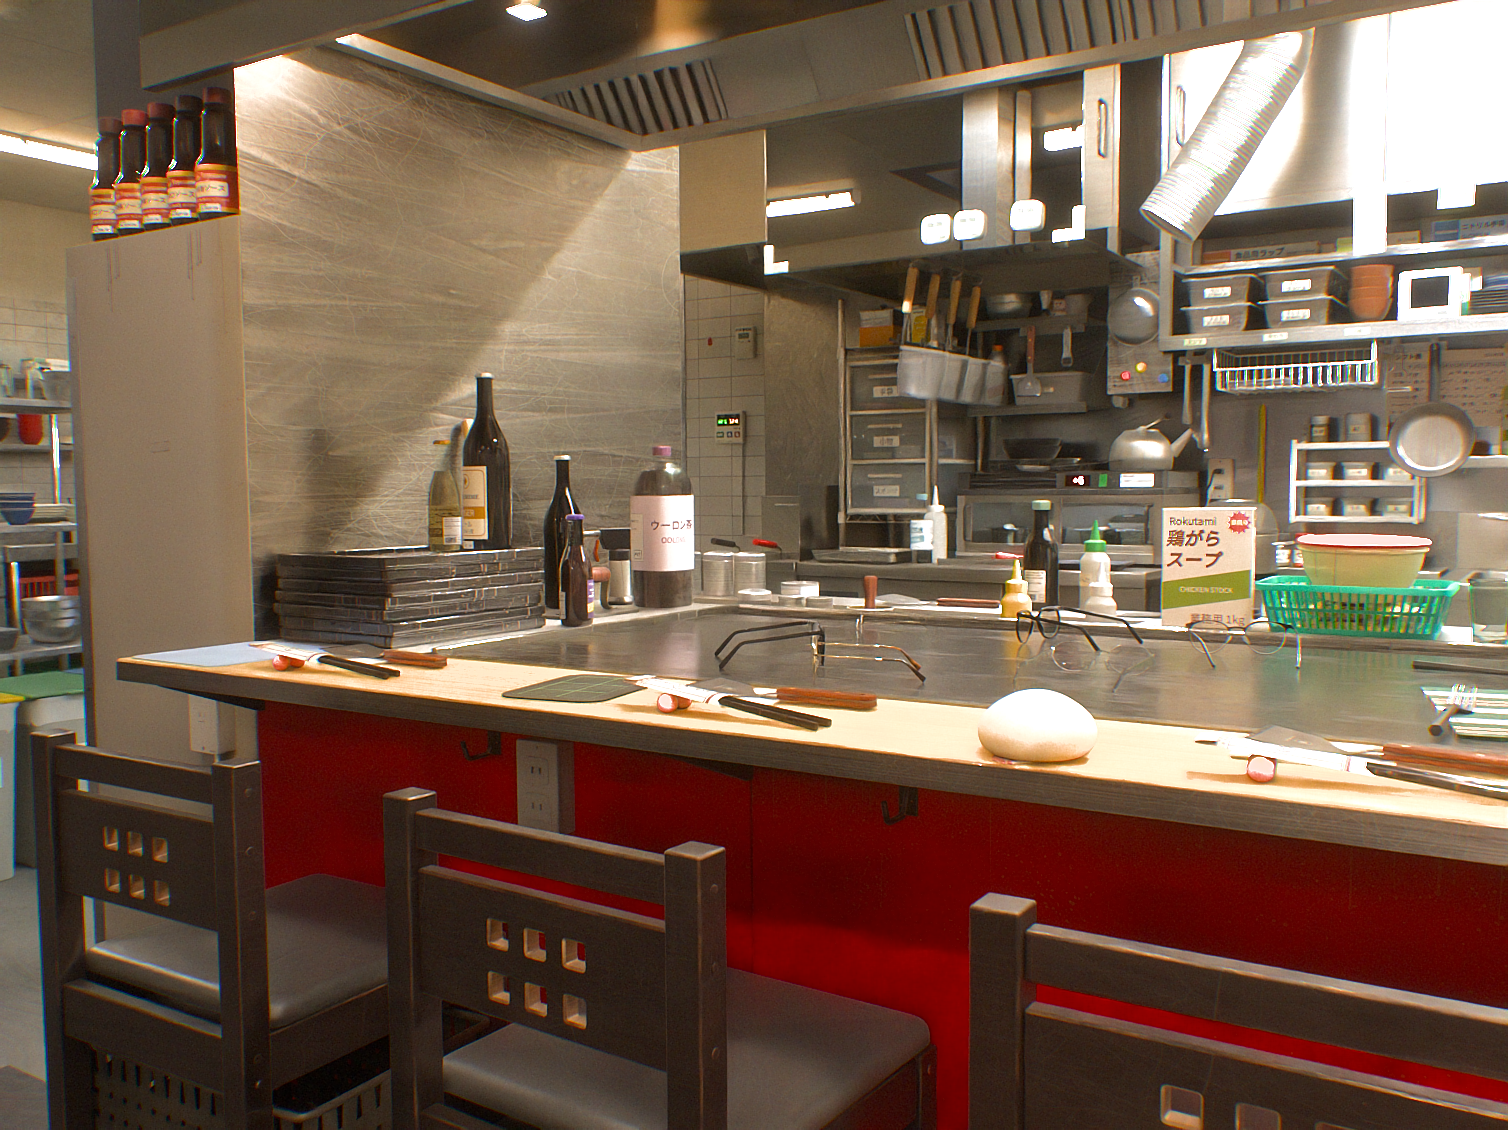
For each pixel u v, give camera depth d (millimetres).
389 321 2167
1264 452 3839
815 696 1354
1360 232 3339
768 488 4816
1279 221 3628
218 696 1890
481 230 2337
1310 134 3397
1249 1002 780
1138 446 3776
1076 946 837
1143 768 1052
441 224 2256
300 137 2006
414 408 2219
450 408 2289
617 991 1052
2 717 3583
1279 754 995
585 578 2135
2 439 5902
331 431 2075
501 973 1131
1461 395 3559
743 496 4879
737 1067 1210
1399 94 3298
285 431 2001
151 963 1504
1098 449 4124
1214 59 3516
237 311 1936
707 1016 999
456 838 1152
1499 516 3451
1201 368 3934
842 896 1424
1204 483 3951
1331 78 3361
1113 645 1876
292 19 1767
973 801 1330
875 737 1188
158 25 1932
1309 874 1156
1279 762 1070
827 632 2067
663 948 1021
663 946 1021
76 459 2198
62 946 1514
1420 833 906
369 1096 1457
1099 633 2062
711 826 1515
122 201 2083
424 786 1780
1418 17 3264
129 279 2082
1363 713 1315
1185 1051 804
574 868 1070
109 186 2120
